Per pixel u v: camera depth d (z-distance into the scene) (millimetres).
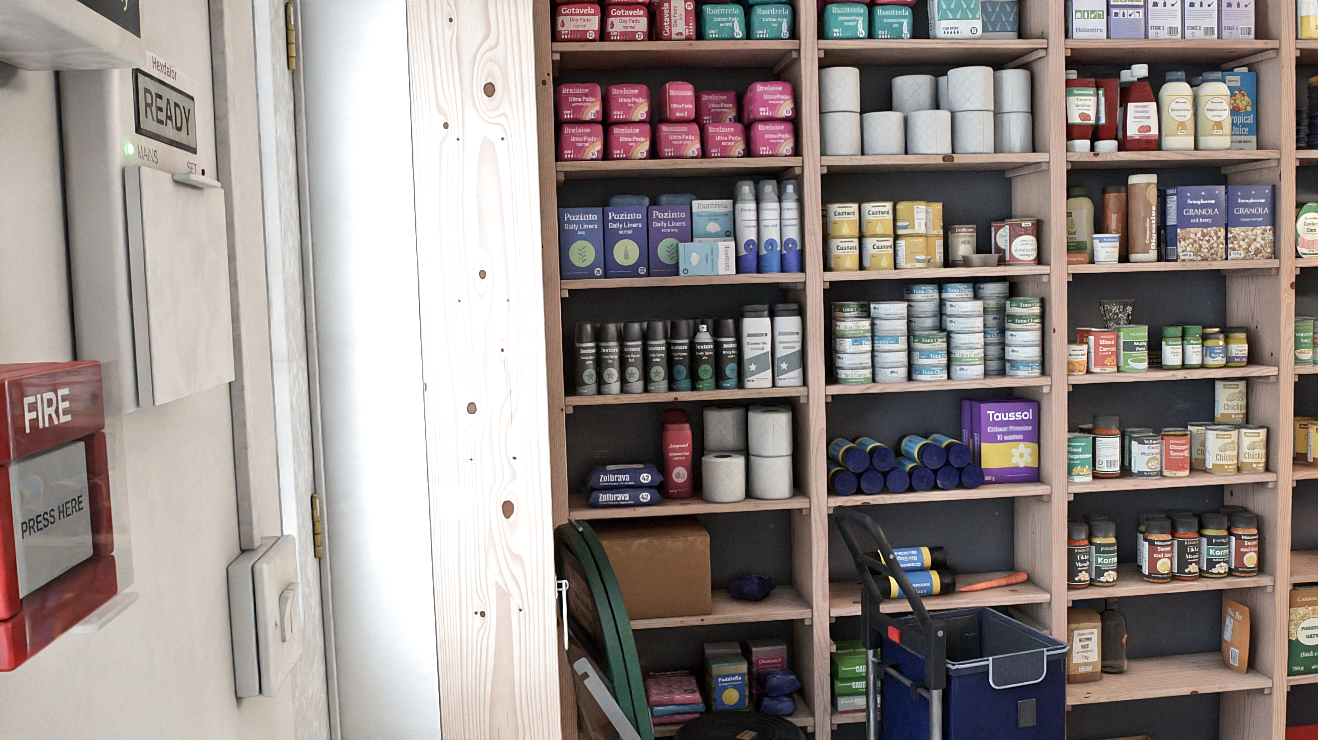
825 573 2627
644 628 2826
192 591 631
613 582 2048
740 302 2788
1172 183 2880
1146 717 2987
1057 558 2684
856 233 2600
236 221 718
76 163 474
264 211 1672
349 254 1827
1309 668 2792
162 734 571
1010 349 2673
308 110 1803
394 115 1817
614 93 2527
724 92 2659
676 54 2558
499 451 1876
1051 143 2605
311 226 1817
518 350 1867
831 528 2856
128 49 423
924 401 2856
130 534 541
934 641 2243
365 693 1884
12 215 430
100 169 475
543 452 1884
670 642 2836
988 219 2837
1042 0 2610
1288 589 2754
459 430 1867
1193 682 2777
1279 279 2694
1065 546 2684
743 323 2578
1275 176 2692
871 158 2568
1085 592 2703
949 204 2823
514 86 1833
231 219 715
